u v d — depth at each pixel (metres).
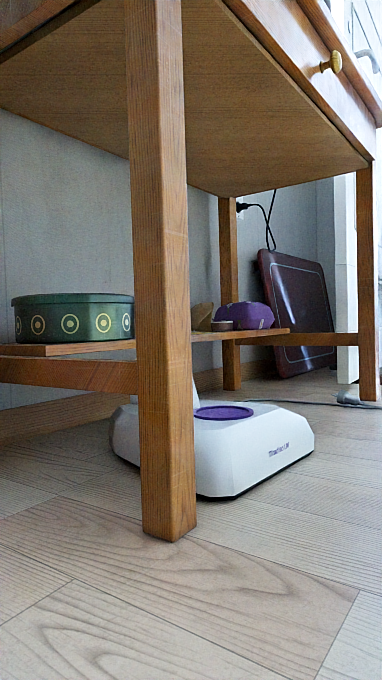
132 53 0.432
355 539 0.430
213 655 0.287
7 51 0.629
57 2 0.517
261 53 0.618
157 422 0.435
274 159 1.024
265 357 1.735
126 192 1.098
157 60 0.416
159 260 0.424
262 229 1.718
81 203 0.981
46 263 0.905
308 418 0.953
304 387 1.383
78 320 0.645
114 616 0.328
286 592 0.350
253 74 0.669
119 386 0.477
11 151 0.842
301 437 0.669
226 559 0.400
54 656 0.291
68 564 0.400
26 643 0.303
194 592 0.353
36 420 0.880
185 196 0.449
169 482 0.430
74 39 0.576
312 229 2.169
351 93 0.913
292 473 0.617
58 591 0.361
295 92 0.726
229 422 0.611
